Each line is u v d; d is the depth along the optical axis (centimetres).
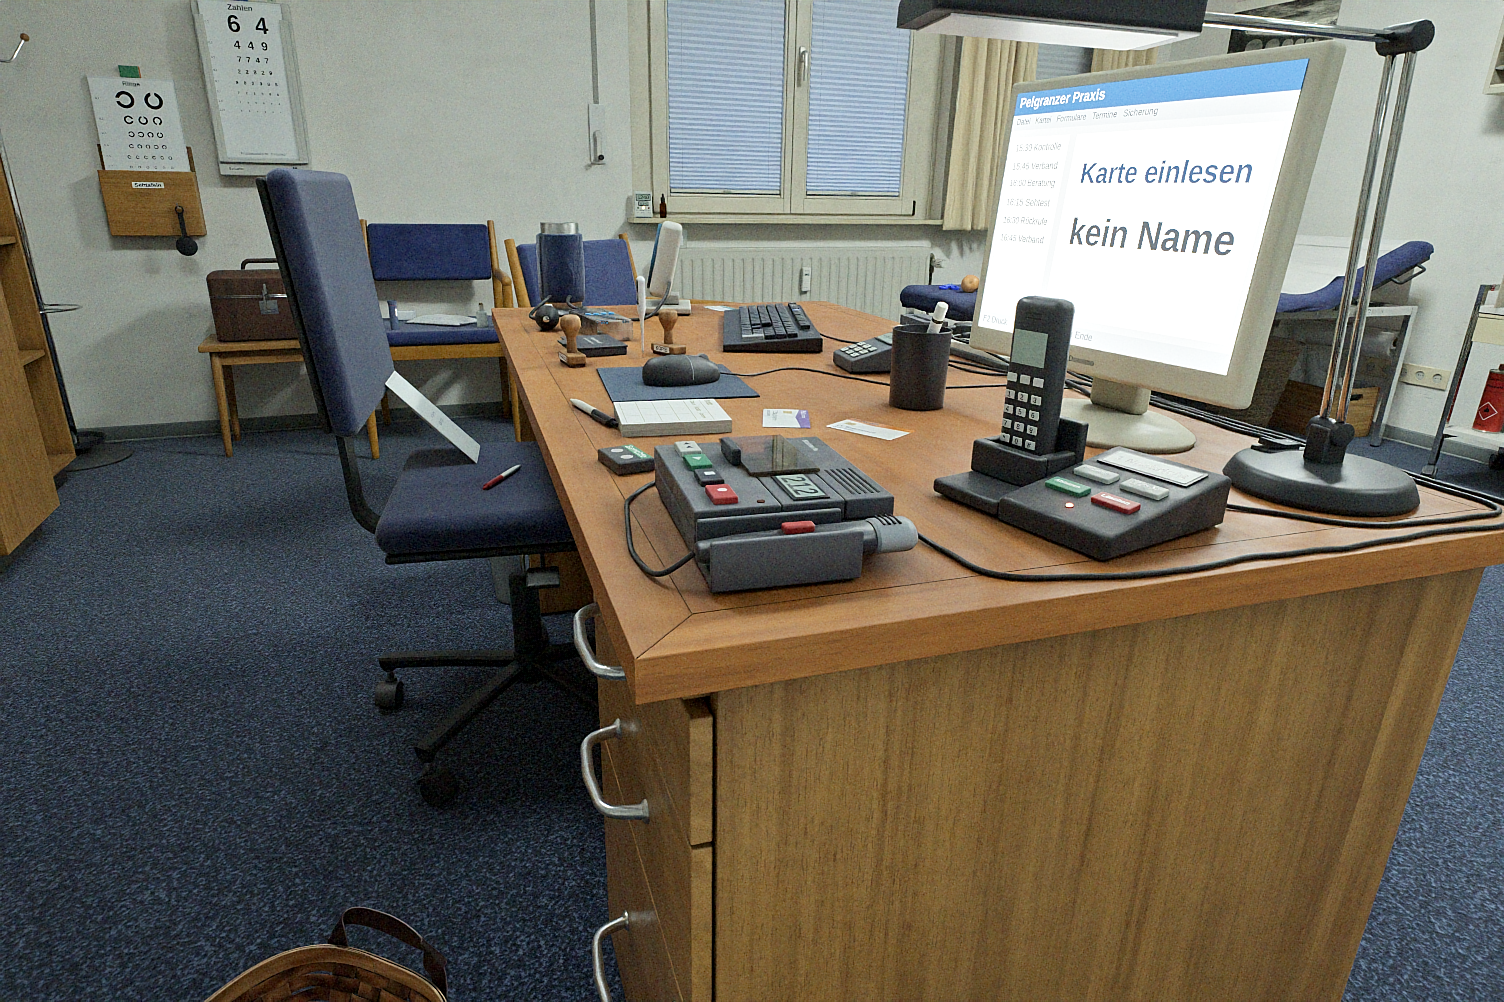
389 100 347.9
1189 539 67.6
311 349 124.3
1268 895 82.2
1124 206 89.0
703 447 74.5
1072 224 94.9
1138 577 60.4
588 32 366.0
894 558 63.0
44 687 179.8
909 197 452.5
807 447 75.0
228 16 314.3
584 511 71.2
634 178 401.4
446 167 362.9
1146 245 87.0
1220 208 80.0
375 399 143.9
